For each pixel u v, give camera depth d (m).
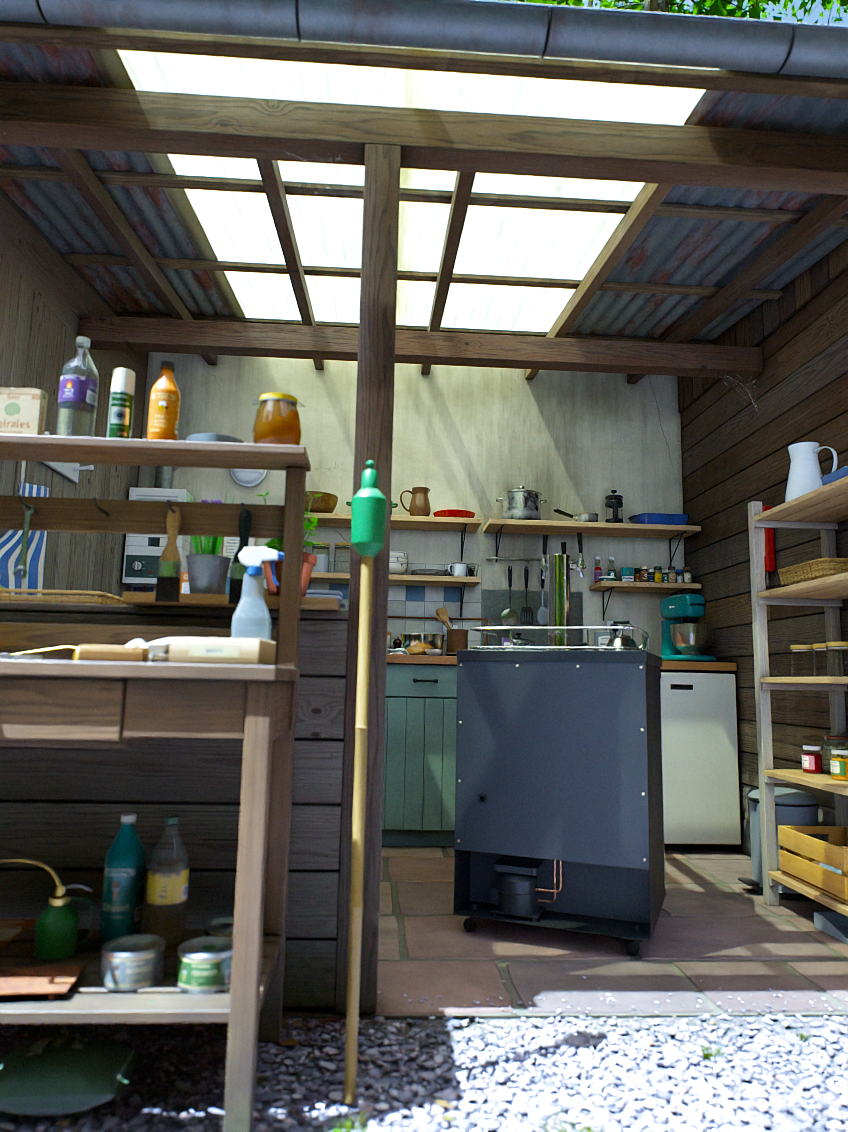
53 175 2.619
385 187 2.131
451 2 1.786
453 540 4.449
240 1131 1.280
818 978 2.111
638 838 2.237
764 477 3.605
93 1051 1.410
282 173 2.628
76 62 2.083
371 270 2.094
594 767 2.309
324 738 1.929
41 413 1.796
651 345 3.620
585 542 4.495
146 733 1.368
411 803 3.651
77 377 1.777
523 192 2.703
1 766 1.855
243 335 3.504
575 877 2.437
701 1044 1.707
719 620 4.033
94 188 2.565
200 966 1.386
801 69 1.894
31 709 1.360
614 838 2.260
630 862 2.235
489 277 3.382
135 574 4.118
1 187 2.753
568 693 2.368
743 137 2.222
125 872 1.623
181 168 2.594
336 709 1.922
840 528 2.997
